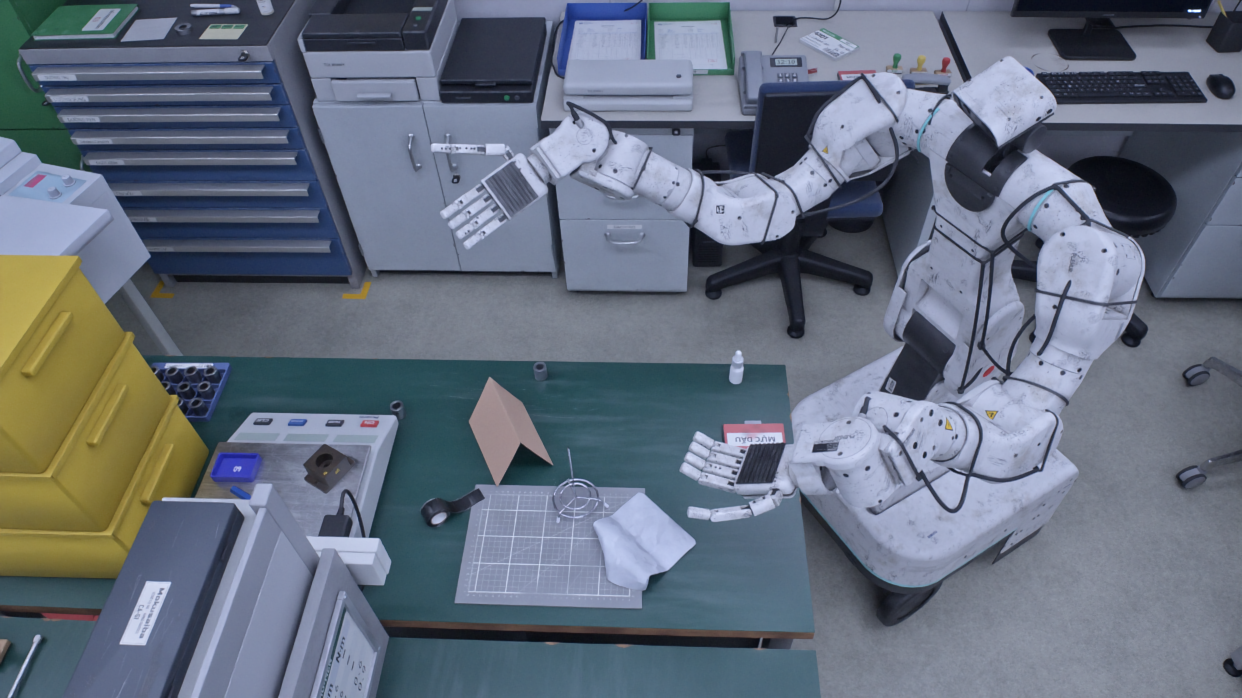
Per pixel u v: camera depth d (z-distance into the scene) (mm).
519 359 2725
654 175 1410
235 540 973
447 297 2922
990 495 1916
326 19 2347
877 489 1074
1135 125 2243
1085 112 2277
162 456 1382
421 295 2932
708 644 1502
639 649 1301
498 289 2942
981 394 1291
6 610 1371
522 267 2909
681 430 1550
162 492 1392
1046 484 1933
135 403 1322
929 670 2029
